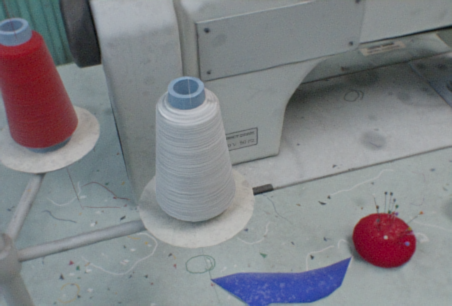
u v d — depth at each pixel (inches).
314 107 30.93
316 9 22.80
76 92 32.77
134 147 23.53
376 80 32.47
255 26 22.49
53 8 76.23
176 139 14.57
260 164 27.88
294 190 26.63
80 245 16.94
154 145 23.77
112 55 20.41
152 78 21.54
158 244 24.63
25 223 25.79
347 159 27.92
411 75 32.69
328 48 24.28
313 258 23.82
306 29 23.30
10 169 28.35
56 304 22.70
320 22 23.27
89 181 27.54
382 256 22.79
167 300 22.62
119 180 27.52
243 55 23.24
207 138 14.69
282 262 23.72
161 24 20.23
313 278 23.01
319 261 23.70
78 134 19.88
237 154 27.02
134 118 22.54
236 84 24.22
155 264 23.88
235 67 23.52
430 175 27.04
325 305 22.21
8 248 16.19
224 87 24.14
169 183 15.64
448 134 28.97
